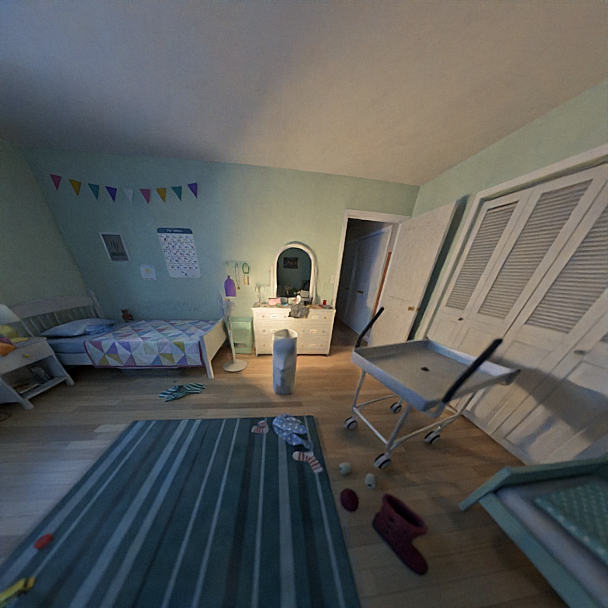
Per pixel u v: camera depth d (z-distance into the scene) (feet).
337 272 8.529
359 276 12.756
